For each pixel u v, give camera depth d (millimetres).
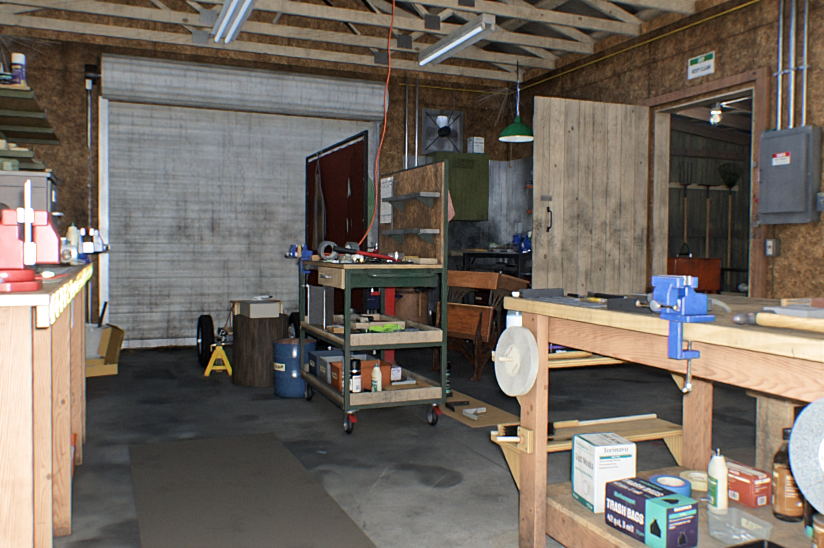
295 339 4655
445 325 3690
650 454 3272
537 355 1995
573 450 2073
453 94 7580
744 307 1837
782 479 1904
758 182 4588
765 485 2019
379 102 6831
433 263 3692
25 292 1308
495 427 3736
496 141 7796
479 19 5358
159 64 6084
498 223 7833
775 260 4654
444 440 3478
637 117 5639
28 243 1365
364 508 2570
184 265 6536
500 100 7801
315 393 4552
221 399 4352
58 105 6136
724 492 1946
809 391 1290
